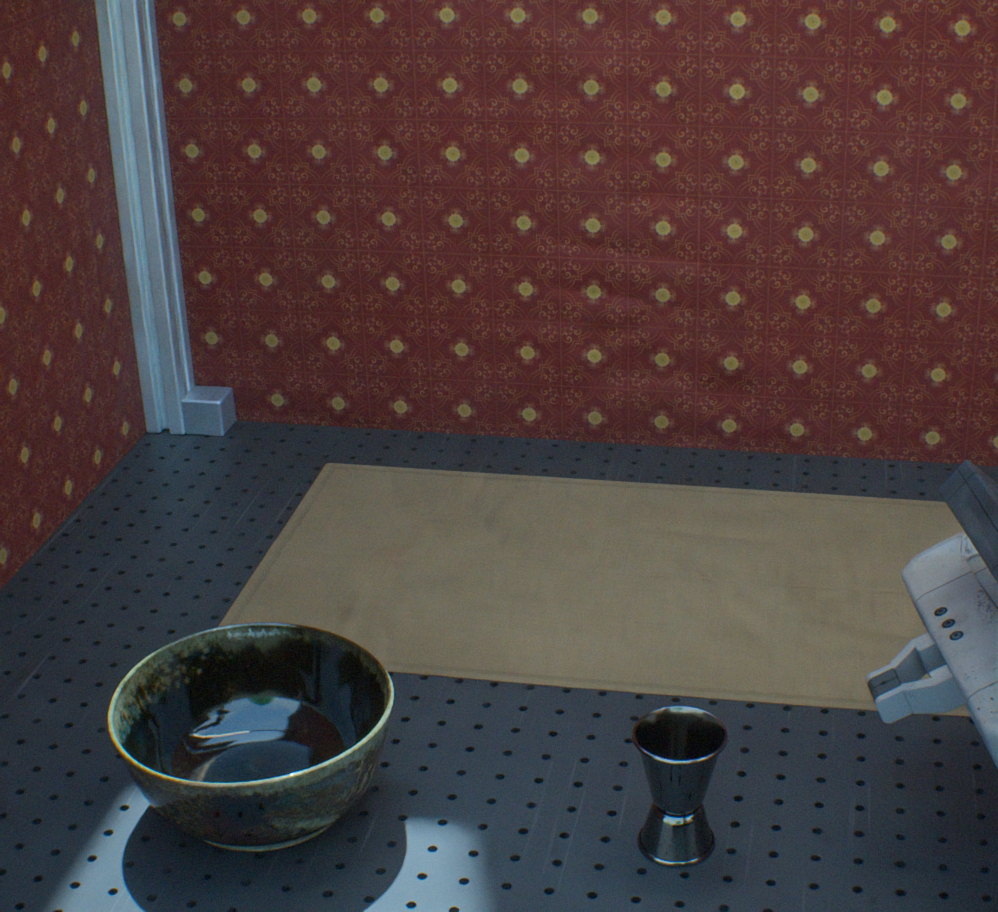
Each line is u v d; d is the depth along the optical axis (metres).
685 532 1.263
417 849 0.918
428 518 1.297
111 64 1.314
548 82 1.288
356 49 1.308
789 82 1.247
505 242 1.357
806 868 0.890
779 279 1.322
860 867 0.888
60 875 0.897
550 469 1.375
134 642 1.134
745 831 0.923
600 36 1.262
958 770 0.966
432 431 1.452
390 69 1.310
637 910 0.864
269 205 1.386
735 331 1.350
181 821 0.888
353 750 0.882
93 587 1.208
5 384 1.197
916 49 1.214
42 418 1.262
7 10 1.150
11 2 1.155
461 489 1.343
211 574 1.223
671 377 1.381
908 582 0.937
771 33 1.233
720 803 0.949
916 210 1.271
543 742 1.013
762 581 1.187
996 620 0.857
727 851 0.910
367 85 1.320
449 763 0.995
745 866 0.894
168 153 1.381
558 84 1.287
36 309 1.239
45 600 1.191
